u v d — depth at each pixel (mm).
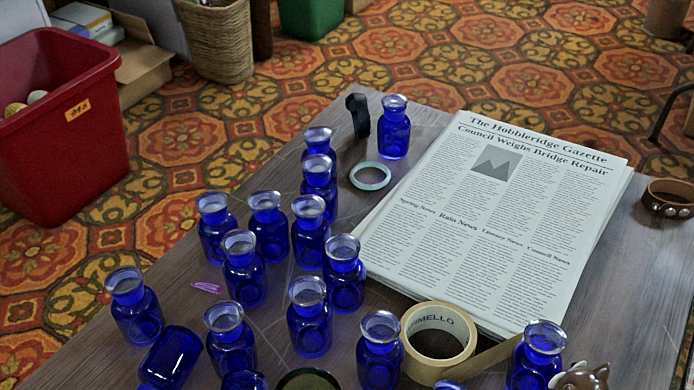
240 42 2506
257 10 2577
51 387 753
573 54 2741
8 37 1999
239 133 2366
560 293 810
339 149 1087
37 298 1795
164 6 2624
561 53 2750
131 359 780
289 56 2788
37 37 2047
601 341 783
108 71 1877
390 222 914
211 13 2623
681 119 2365
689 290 840
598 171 988
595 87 2542
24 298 1796
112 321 824
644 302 827
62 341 1683
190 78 2669
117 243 1950
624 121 2364
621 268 871
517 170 995
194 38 2520
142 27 2562
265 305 838
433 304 773
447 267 847
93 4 2645
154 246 1937
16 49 1999
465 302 802
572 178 977
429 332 799
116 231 1990
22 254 1925
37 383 758
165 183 2159
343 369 762
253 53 2728
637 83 2557
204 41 2489
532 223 906
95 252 1924
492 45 2817
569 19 2985
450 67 2685
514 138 1057
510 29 2925
